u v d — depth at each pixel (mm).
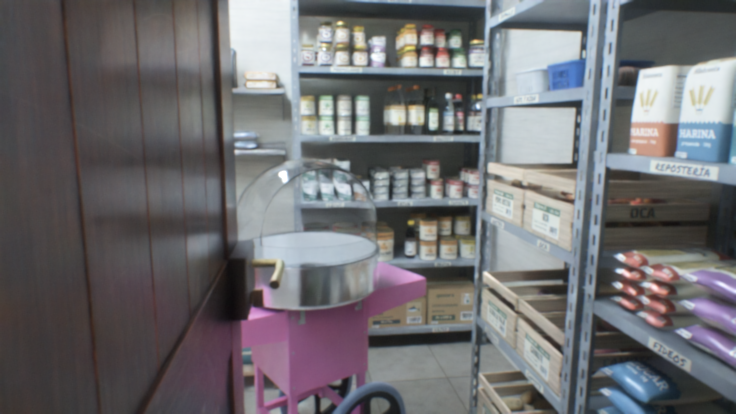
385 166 3183
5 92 225
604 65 1154
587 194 1244
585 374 1253
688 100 962
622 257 1158
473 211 3301
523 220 1613
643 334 1043
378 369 2688
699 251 1158
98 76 328
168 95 498
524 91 1742
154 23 454
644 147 1079
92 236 315
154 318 445
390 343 3007
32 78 248
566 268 2013
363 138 2683
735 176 818
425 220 2882
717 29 1379
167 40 497
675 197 1344
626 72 1255
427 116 2826
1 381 219
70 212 286
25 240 240
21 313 235
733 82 875
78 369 293
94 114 321
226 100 828
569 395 1334
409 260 2887
